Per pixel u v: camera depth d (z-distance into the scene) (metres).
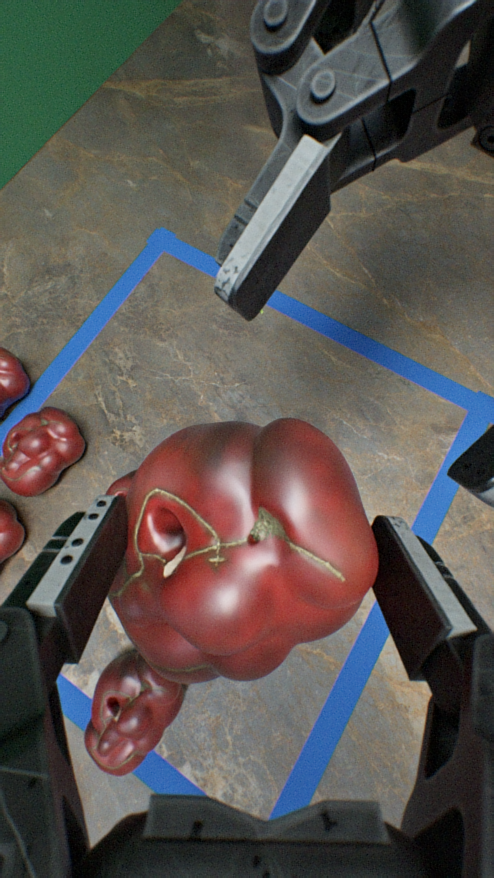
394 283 0.444
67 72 0.500
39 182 0.508
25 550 0.379
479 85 0.066
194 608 0.077
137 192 0.496
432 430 0.395
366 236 0.464
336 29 0.079
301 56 0.070
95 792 0.323
